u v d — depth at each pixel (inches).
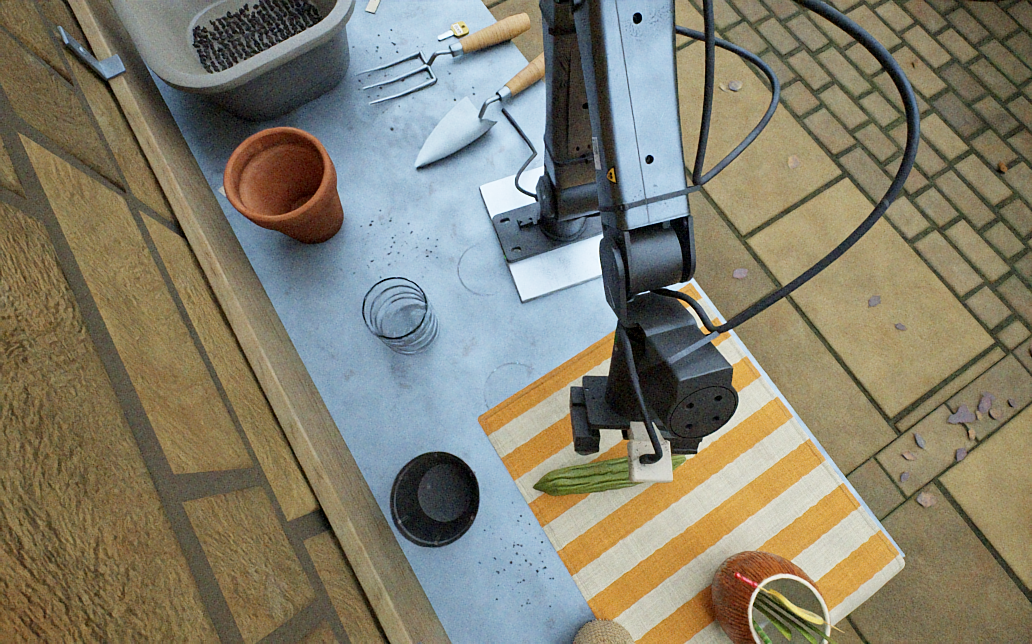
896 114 70.10
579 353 26.14
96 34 25.44
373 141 29.43
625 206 14.09
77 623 8.55
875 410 59.13
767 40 73.43
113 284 15.52
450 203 28.44
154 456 12.93
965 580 54.43
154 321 16.54
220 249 23.71
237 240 27.33
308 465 20.06
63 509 9.52
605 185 14.71
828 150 68.70
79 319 13.09
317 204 23.39
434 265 27.43
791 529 24.08
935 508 56.38
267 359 21.24
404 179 28.80
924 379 60.18
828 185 67.34
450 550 23.65
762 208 65.97
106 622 9.04
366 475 24.48
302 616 15.02
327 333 26.34
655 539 23.87
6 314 10.92
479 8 32.13
